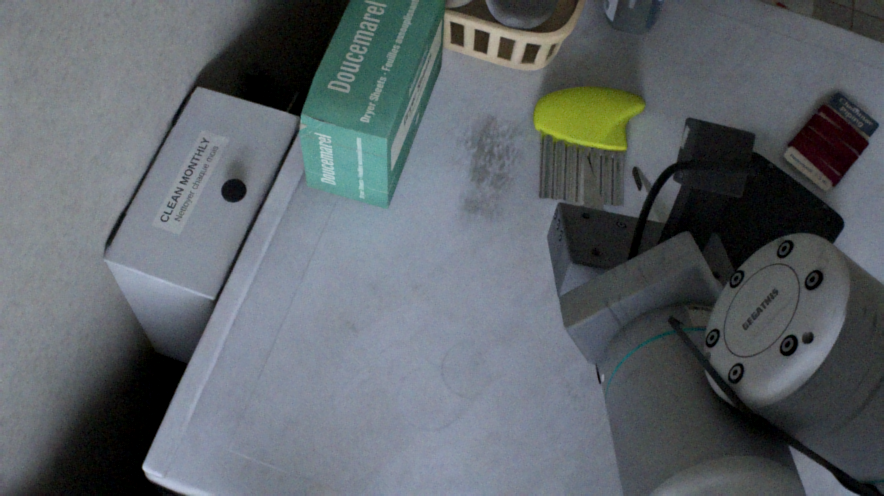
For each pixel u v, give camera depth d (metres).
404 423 0.793
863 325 0.466
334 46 0.830
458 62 0.964
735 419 0.510
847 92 0.968
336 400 0.800
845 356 0.462
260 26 1.094
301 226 0.875
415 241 0.870
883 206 0.905
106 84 0.790
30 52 0.663
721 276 0.700
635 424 0.544
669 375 0.549
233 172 0.914
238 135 0.933
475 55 0.960
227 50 1.023
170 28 0.874
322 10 1.296
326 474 0.771
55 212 0.771
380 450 0.781
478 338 0.829
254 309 0.836
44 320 0.803
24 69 0.662
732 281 0.536
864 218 0.898
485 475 0.775
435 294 0.847
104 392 0.971
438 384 0.809
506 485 0.771
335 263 0.858
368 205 0.885
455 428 0.792
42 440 0.859
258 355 0.816
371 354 0.819
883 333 0.472
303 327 0.829
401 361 0.817
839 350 0.461
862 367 0.467
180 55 0.914
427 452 0.782
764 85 0.967
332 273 0.853
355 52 0.827
